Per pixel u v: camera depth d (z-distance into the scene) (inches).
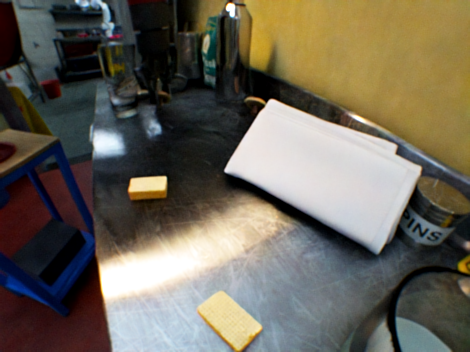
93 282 39.94
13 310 33.76
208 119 19.99
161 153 15.31
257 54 24.02
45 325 32.46
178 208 11.42
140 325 6.85
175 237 10.01
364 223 8.67
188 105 22.61
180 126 18.68
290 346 6.62
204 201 11.93
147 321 7.00
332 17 14.50
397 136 12.73
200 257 9.30
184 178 13.32
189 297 7.89
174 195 12.15
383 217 8.44
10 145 25.29
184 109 21.71
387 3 11.08
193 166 14.30
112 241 9.50
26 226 48.48
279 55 21.02
